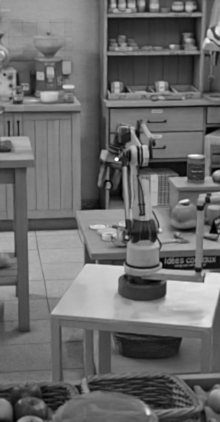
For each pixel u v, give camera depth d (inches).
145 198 109.52
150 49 248.30
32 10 246.28
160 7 249.19
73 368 157.63
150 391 77.95
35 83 251.78
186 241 131.92
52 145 233.17
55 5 246.70
